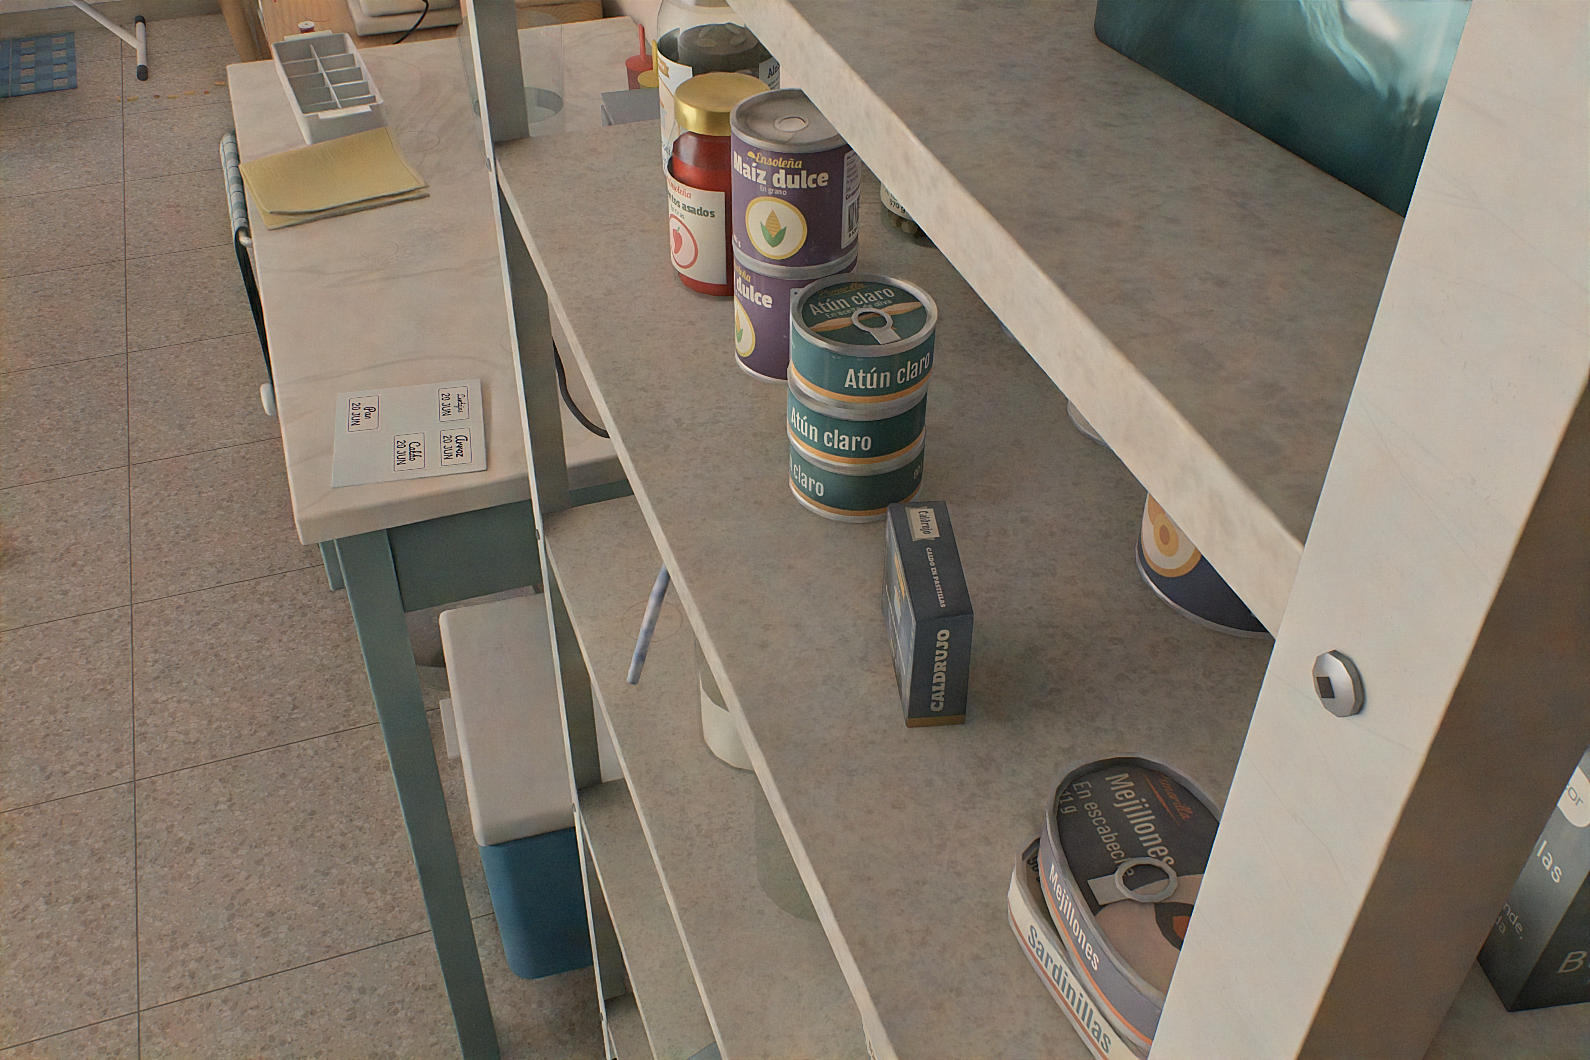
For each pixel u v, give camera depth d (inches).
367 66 75.95
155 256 131.07
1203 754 23.96
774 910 37.48
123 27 171.43
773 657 25.59
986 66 13.89
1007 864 22.25
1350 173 11.86
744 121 29.33
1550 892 19.11
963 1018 20.26
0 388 115.23
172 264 130.02
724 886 38.04
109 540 101.38
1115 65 13.93
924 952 21.06
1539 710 7.87
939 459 29.97
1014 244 11.32
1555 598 7.22
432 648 93.09
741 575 27.21
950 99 13.31
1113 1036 19.16
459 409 52.63
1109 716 24.59
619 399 31.50
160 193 140.17
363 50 77.54
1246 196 11.92
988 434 30.64
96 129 150.68
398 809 83.65
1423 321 7.07
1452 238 6.77
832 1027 34.97
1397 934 9.00
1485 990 20.66
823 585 27.02
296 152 66.20
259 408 113.44
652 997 51.51
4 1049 72.09
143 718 88.81
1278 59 12.19
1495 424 6.76
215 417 112.49
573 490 52.31
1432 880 8.70
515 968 74.79
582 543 48.40
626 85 74.38
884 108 13.20
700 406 31.33
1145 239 11.37
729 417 31.03
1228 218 11.63
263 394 58.66
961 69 13.83
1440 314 6.95
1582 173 6.01
